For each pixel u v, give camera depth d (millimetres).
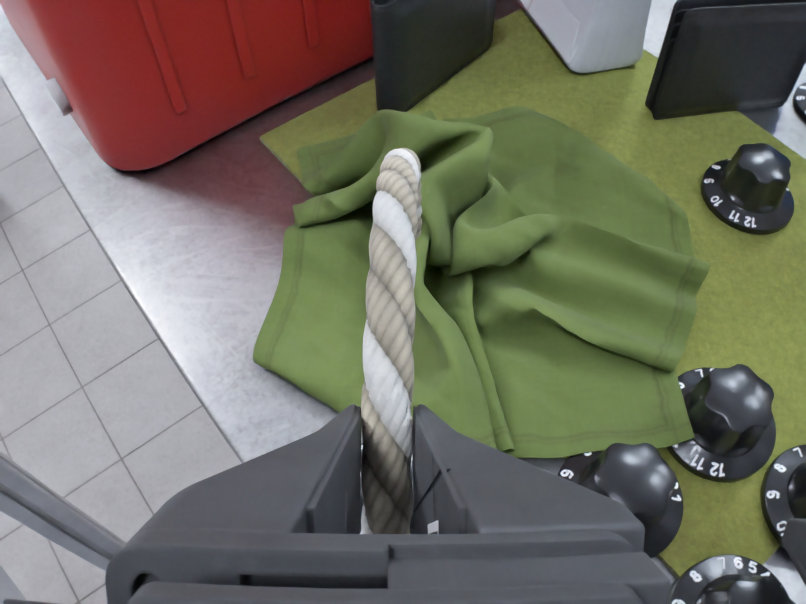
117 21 338
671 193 400
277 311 363
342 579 73
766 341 342
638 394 325
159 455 1281
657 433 308
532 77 462
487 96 451
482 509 84
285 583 73
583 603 59
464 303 339
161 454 1282
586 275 348
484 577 67
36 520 653
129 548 70
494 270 369
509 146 417
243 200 411
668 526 285
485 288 358
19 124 1841
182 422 1318
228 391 341
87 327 1447
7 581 319
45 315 1468
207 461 1273
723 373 296
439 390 302
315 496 90
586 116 439
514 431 312
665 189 402
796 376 330
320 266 374
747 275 366
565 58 455
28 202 1665
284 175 422
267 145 433
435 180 337
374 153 383
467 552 73
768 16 374
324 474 100
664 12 514
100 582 1147
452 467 103
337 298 368
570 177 400
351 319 360
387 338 145
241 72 416
